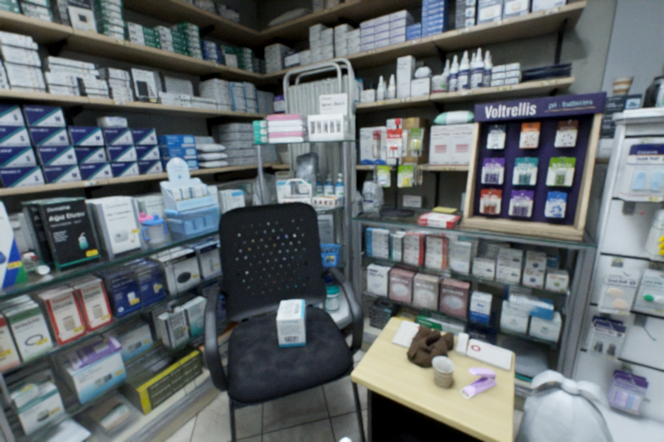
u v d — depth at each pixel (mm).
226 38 2398
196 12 1930
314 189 1807
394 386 971
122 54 1729
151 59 1842
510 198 1385
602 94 1062
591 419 869
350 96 1963
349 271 1793
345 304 2012
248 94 2369
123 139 1655
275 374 1033
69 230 974
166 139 1848
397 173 1640
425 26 1736
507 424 826
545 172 1284
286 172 1862
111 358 1139
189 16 1983
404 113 2223
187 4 1854
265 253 1419
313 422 1357
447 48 1864
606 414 1223
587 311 1222
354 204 2179
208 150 2108
